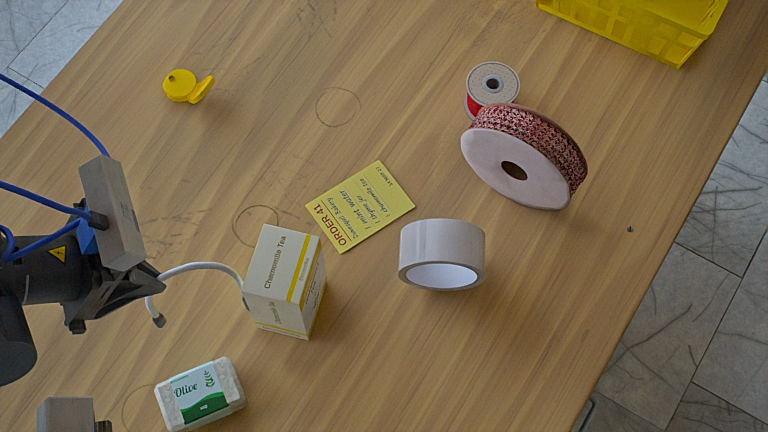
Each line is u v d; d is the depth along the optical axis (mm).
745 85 1168
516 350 1034
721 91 1164
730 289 1906
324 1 1220
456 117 1151
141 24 1207
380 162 1124
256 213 1101
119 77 1175
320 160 1128
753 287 1907
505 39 1196
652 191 1110
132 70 1179
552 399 1012
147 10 1216
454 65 1181
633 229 1091
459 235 990
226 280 1068
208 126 1147
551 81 1171
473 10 1214
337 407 1010
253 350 1035
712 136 1139
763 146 2036
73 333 811
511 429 1000
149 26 1206
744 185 1999
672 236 1087
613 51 1188
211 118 1152
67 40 2150
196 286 1065
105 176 733
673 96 1162
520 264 1074
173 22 1208
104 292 790
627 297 1058
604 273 1070
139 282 823
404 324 1046
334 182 1116
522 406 1009
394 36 1198
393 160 1128
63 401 503
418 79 1173
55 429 495
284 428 1001
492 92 1111
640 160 1127
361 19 1209
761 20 1206
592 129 1144
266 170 1123
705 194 1990
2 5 2189
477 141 1038
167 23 1207
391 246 1084
